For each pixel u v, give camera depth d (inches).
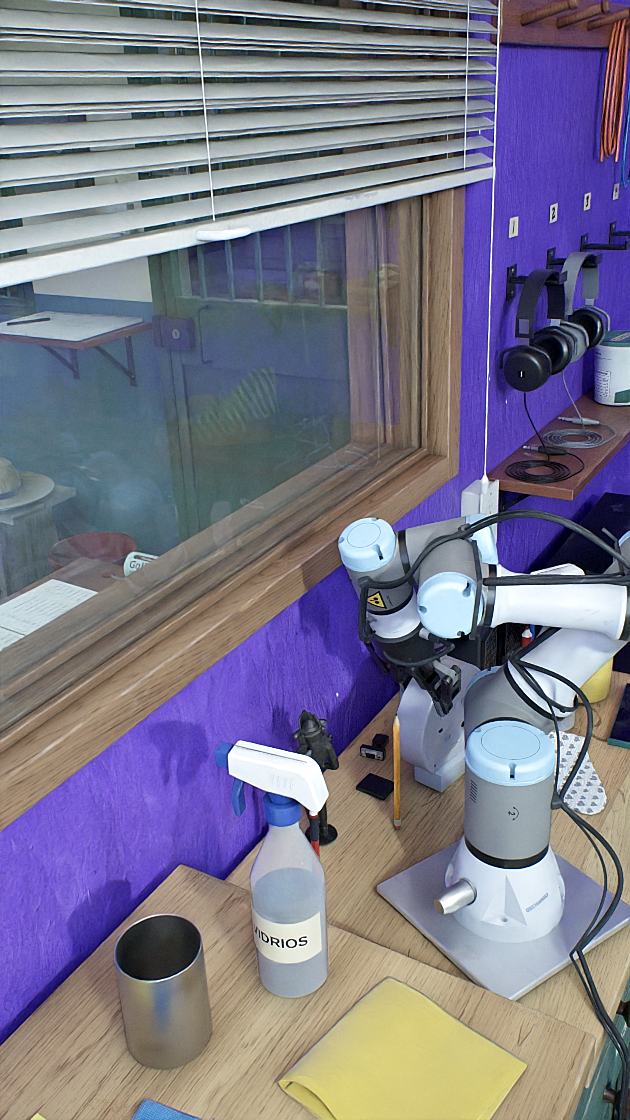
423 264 56.70
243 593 44.88
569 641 42.25
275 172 38.70
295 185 40.74
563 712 42.73
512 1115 31.55
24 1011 36.78
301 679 50.73
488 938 41.52
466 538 40.44
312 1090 31.64
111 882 39.90
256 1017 35.23
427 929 42.14
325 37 39.93
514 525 76.12
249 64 36.16
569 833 47.87
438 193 55.21
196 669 41.52
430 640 45.86
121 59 30.97
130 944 34.22
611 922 42.12
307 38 38.66
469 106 52.39
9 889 34.87
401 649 45.15
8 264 27.85
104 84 30.96
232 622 43.26
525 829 39.89
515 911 41.12
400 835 48.21
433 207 55.65
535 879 40.94
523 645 56.41
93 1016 35.60
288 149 38.58
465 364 61.96
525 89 62.20
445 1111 31.44
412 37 46.69
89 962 37.84
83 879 38.33
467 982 36.23
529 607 37.74
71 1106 32.50
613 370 80.52
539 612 37.77
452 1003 35.42
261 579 46.13
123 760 39.12
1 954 35.14
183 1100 32.49
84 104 29.54
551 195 69.79
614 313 89.67
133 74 30.89
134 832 40.63
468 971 40.12
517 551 77.94
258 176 37.67
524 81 61.83
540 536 82.56
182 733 42.32
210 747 44.43
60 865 37.00
